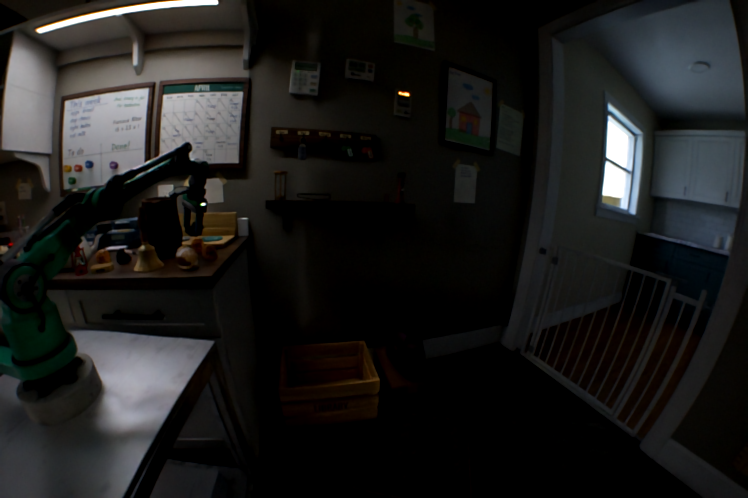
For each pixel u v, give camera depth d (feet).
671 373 2.129
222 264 1.977
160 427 0.800
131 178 1.069
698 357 1.777
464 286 4.723
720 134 4.124
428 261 4.301
